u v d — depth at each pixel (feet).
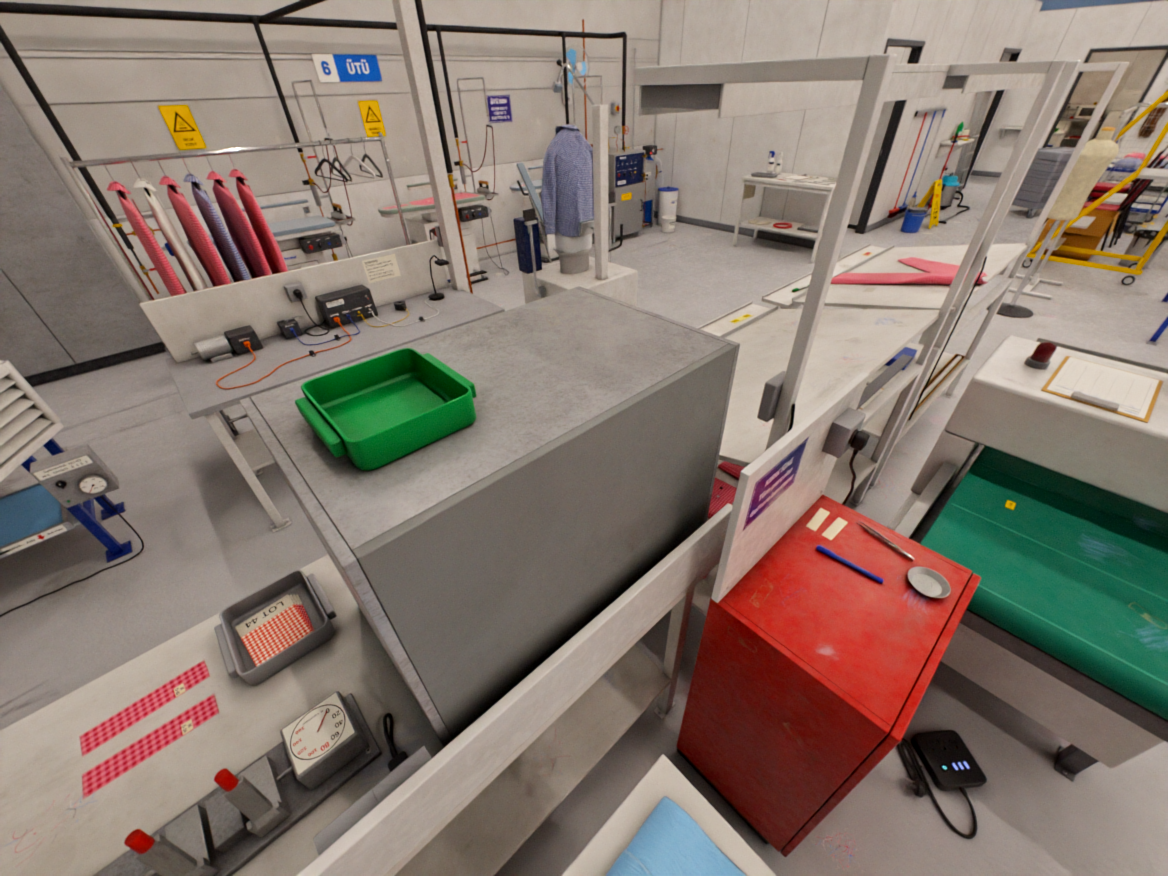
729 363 2.761
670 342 2.775
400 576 1.713
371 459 1.859
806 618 3.269
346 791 2.577
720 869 2.326
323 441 1.907
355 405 2.273
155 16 11.061
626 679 5.034
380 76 15.110
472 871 3.829
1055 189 8.294
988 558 4.275
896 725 2.724
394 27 14.208
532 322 3.054
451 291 9.989
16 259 11.123
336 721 2.632
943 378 9.717
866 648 3.088
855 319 6.602
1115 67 7.278
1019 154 4.980
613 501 2.541
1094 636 3.665
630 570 3.101
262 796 2.318
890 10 15.619
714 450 3.176
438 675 2.145
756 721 3.689
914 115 20.493
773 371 5.505
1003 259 8.283
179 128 12.617
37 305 11.663
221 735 2.815
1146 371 4.747
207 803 2.430
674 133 23.124
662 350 2.695
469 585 2.011
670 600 3.431
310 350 7.703
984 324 9.866
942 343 6.889
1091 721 4.607
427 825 2.374
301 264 13.904
